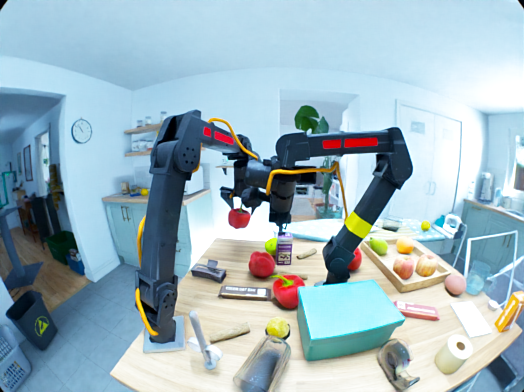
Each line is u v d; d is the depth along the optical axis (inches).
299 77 65.14
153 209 10.83
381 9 23.73
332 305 11.59
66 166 43.76
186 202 58.50
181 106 72.94
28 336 13.84
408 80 55.47
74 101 41.55
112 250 68.13
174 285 11.44
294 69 64.46
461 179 64.08
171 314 10.55
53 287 42.17
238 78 67.76
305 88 66.06
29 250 57.85
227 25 37.28
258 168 15.16
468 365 4.53
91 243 56.14
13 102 27.12
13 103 27.69
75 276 54.04
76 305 39.62
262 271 19.29
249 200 17.03
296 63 60.84
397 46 36.22
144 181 83.41
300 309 13.08
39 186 71.54
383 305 10.68
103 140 60.83
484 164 58.83
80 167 50.45
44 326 21.17
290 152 13.94
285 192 15.55
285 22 36.23
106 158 64.05
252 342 11.74
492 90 29.89
